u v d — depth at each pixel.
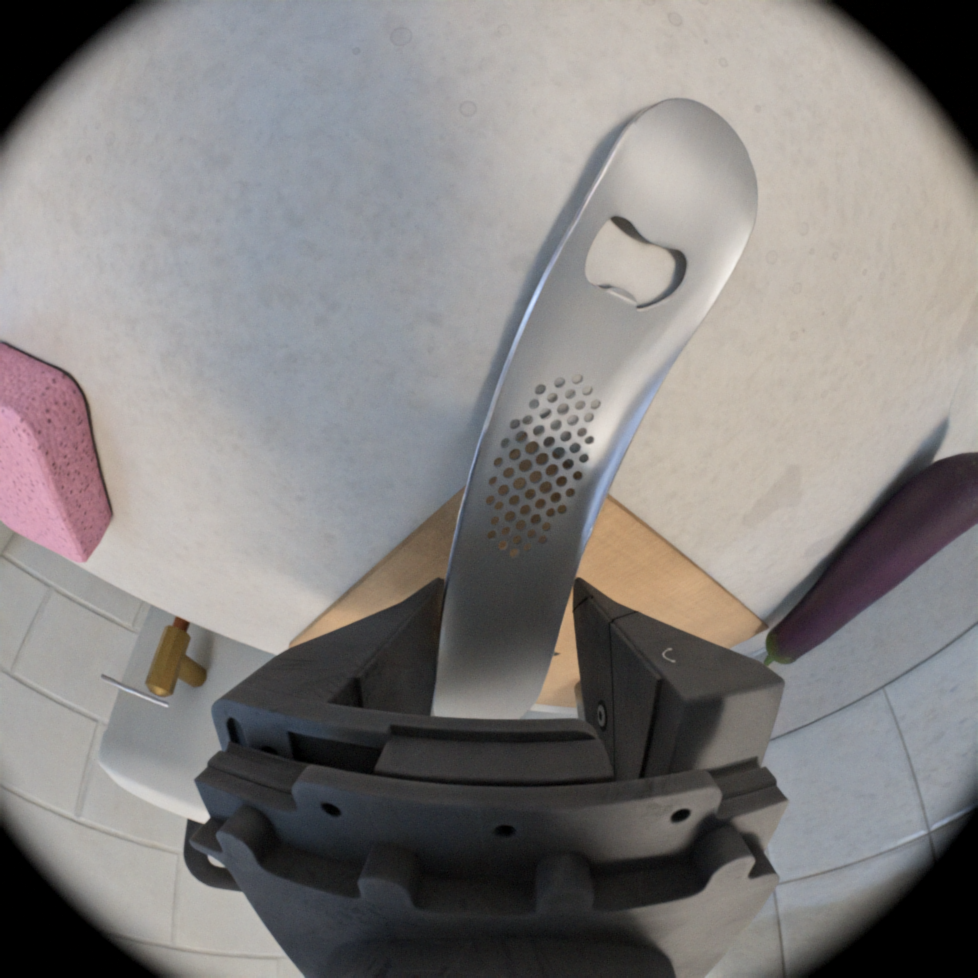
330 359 0.089
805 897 0.132
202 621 0.199
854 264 0.067
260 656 0.302
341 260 0.072
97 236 0.054
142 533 0.135
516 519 0.114
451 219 0.068
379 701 0.066
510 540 0.115
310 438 0.105
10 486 0.071
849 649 0.230
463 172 0.061
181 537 0.137
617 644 0.076
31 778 0.226
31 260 0.050
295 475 0.115
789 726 0.241
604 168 0.053
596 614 0.093
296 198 0.061
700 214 0.059
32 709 0.297
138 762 0.196
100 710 0.401
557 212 0.067
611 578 0.160
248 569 0.154
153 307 0.071
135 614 0.554
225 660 0.287
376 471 0.116
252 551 0.144
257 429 0.102
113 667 0.465
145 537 0.137
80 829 0.240
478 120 0.053
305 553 0.145
